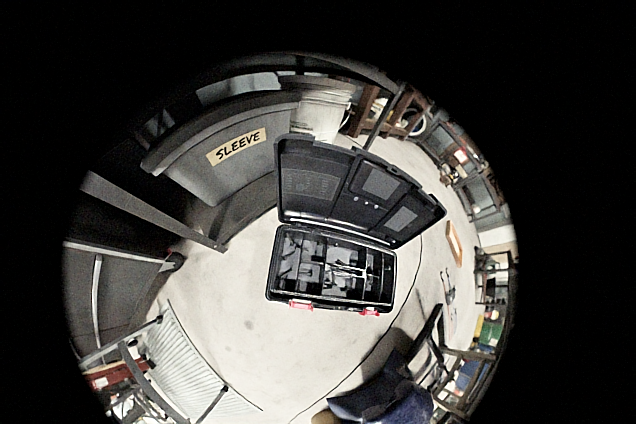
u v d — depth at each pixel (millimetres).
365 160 112
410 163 515
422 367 415
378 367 428
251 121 124
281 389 426
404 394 155
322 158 135
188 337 434
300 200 237
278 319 444
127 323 230
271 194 366
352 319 443
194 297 448
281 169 164
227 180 283
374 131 174
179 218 469
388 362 396
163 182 376
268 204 377
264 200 365
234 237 460
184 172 153
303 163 147
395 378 311
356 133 452
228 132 128
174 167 120
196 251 458
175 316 433
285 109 110
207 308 446
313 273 347
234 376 429
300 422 406
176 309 444
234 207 364
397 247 294
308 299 307
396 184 125
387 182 131
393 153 515
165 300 446
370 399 310
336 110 127
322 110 134
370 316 443
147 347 422
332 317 444
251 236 460
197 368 425
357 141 510
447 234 447
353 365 431
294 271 348
